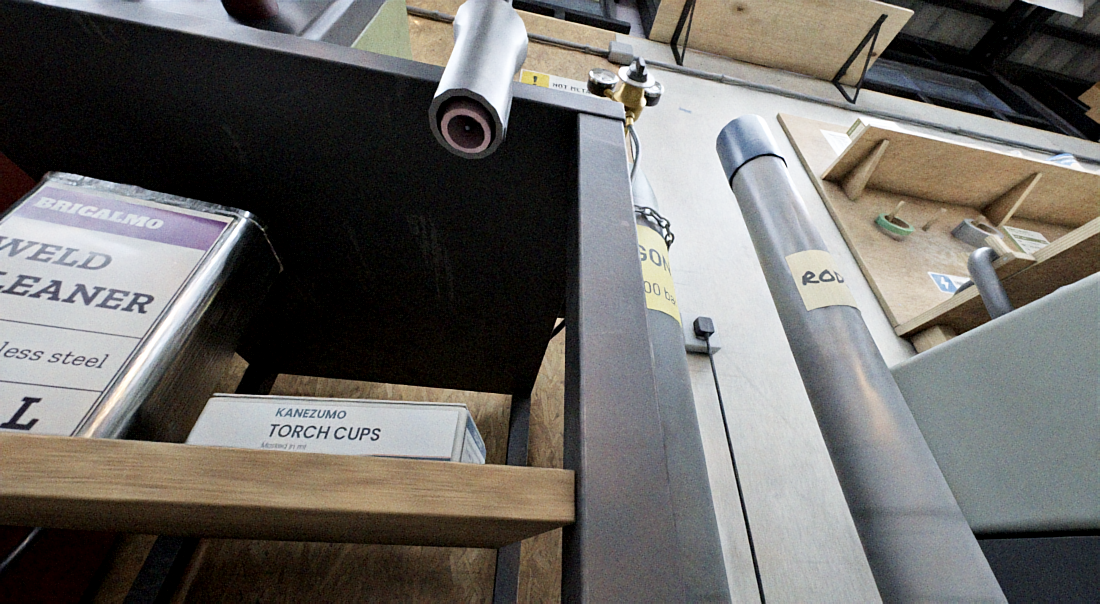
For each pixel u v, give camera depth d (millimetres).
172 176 278
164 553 426
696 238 1047
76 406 163
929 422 439
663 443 124
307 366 557
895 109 1858
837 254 1123
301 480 105
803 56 1821
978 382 399
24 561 375
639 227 514
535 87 233
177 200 226
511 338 468
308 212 303
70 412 161
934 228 1266
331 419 181
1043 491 343
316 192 286
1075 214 1404
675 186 1165
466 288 383
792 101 1683
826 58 1825
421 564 542
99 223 207
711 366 763
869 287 1065
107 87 225
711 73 1634
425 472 111
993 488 377
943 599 169
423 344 488
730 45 1791
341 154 258
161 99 230
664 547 107
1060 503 332
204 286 207
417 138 247
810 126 1528
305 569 517
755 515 664
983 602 165
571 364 150
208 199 295
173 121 242
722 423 750
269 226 318
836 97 1803
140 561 492
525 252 336
